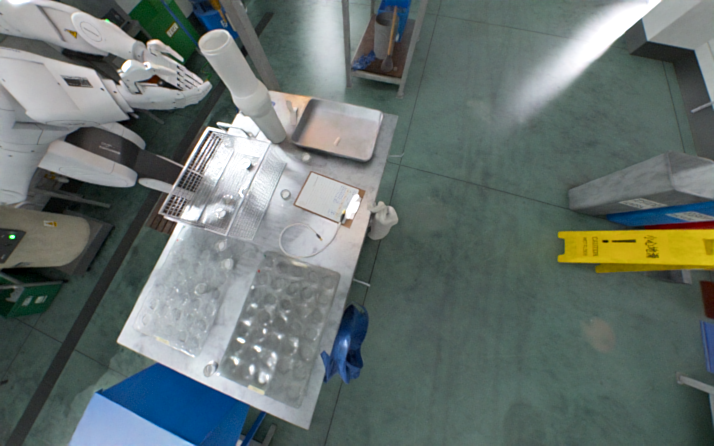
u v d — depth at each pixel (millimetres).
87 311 1329
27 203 1173
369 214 549
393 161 1543
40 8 369
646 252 917
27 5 358
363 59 1569
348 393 1130
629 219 1238
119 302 1330
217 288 511
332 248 528
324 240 535
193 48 1821
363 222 544
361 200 559
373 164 593
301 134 629
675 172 1006
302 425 420
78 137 434
